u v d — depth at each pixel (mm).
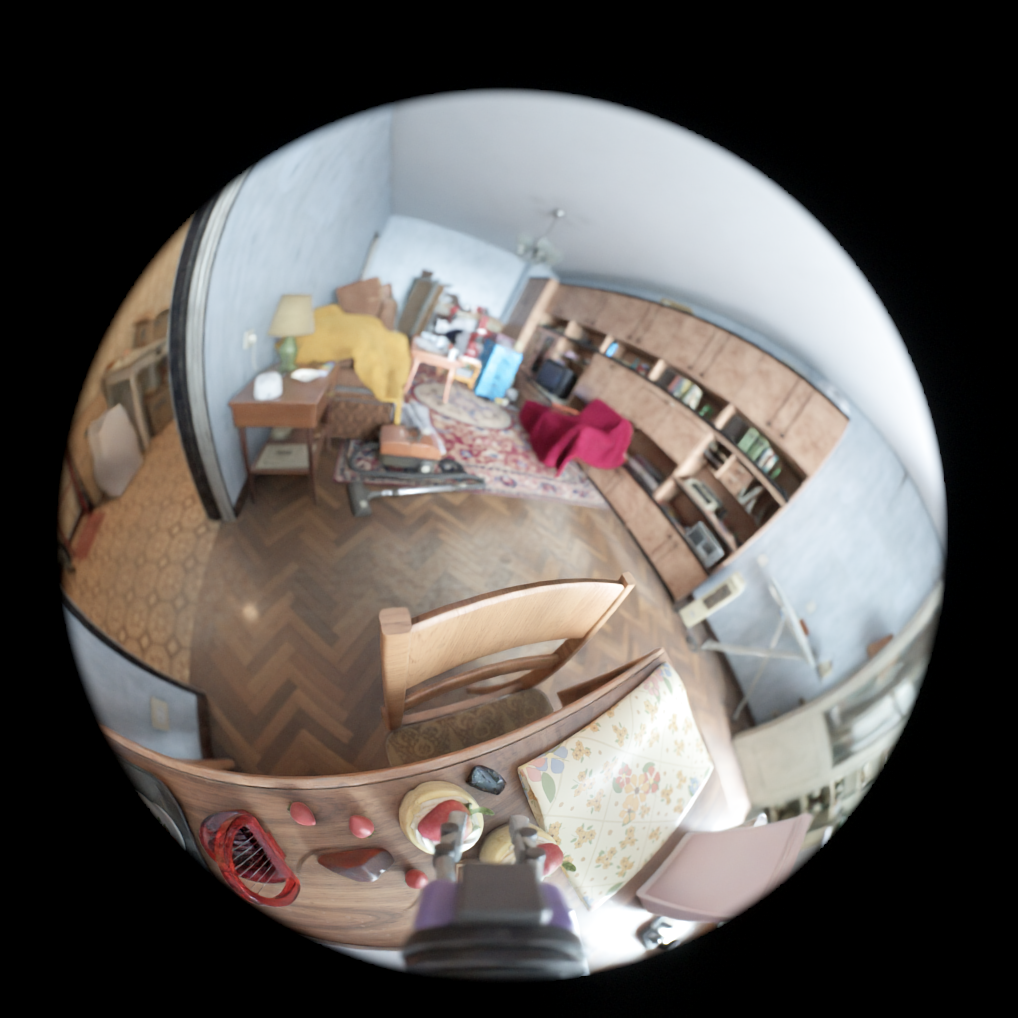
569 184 708
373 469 1507
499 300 3953
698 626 1940
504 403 3395
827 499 975
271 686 584
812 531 1120
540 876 57
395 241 2369
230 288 275
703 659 1657
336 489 1282
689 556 1861
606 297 2310
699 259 898
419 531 1358
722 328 1279
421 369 3306
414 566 1204
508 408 3467
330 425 1319
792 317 611
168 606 446
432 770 191
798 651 1111
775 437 1149
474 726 459
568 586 327
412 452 1519
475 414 2791
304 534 1025
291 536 983
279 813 84
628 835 169
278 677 619
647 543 2229
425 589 1150
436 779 184
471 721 466
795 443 1009
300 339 921
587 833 169
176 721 192
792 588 1266
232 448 746
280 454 994
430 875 99
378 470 1520
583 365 2854
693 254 887
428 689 360
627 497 2422
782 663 1224
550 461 2280
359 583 1020
